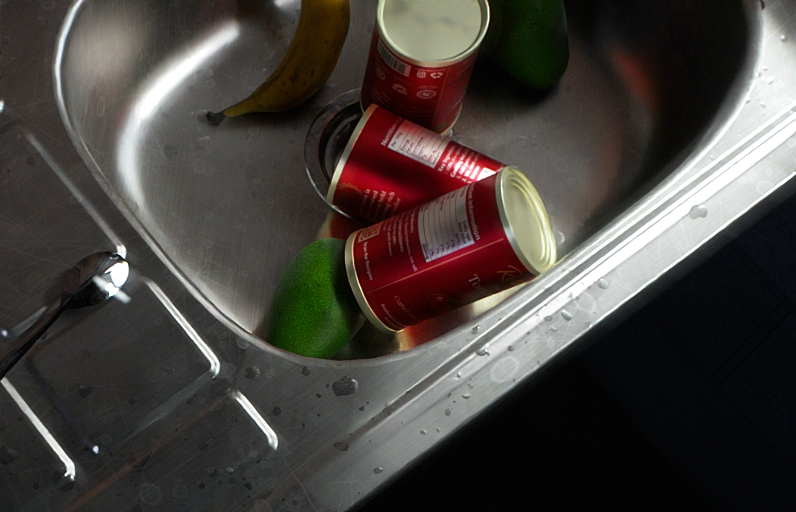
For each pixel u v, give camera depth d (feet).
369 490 3.035
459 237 3.247
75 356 3.110
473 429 5.580
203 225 3.694
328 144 3.772
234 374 3.105
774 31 3.269
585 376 5.621
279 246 3.680
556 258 3.638
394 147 3.481
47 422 3.088
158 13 3.625
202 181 3.723
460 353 3.105
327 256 3.451
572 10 3.785
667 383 5.163
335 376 3.100
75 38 3.343
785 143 3.199
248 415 3.073
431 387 3.076
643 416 5.467
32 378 3.110
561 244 3.656
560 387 5.612
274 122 3.761
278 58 3.799
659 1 3.580
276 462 3.059
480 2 3.422
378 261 3.353
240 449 3.056
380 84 3.562
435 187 3.465
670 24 3.585
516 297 3.135
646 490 5.513
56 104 3.258
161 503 3.033
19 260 3.163
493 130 3.745
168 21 3.679
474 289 3.303
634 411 5.503
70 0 3.317
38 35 3.298
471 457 5.555
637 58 3.714
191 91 3.776
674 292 4.755
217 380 3.103
